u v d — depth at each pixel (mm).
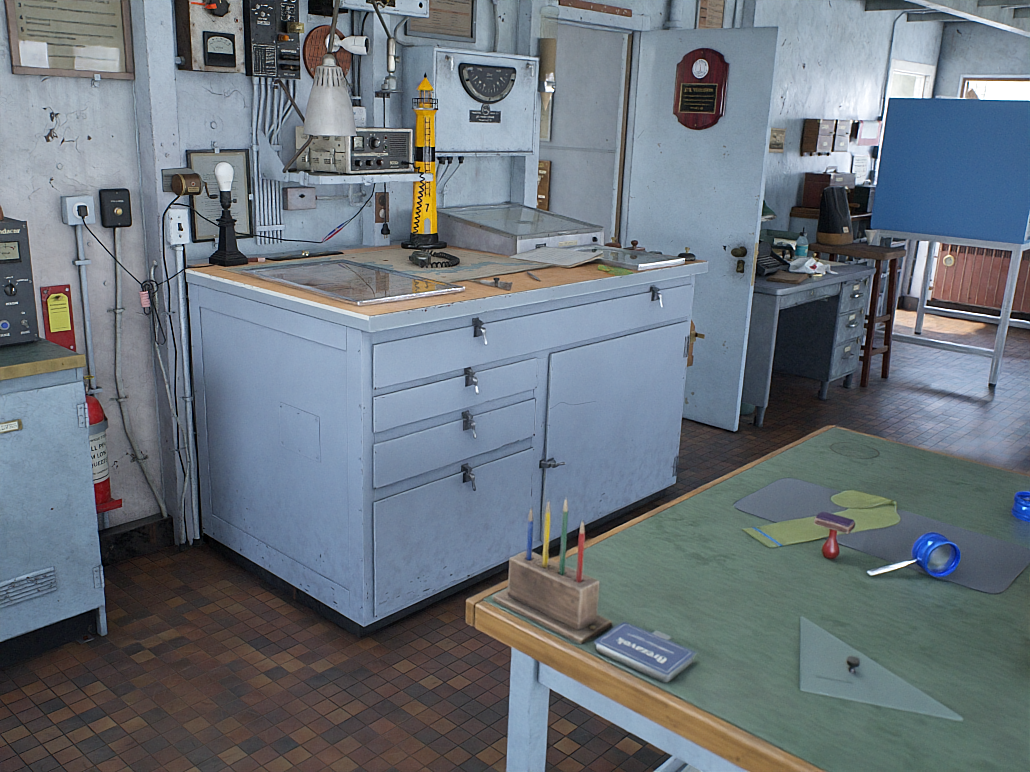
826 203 5781
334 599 2868
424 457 2809
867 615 1350
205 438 3221
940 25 7687
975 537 1618
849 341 5537
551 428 3232
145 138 3000
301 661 2712
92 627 2802
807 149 6324
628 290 3416
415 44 3774
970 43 7630
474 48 4011
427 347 2719
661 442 3795
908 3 6425
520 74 3994
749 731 1084
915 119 5889
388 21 3556
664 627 1298
